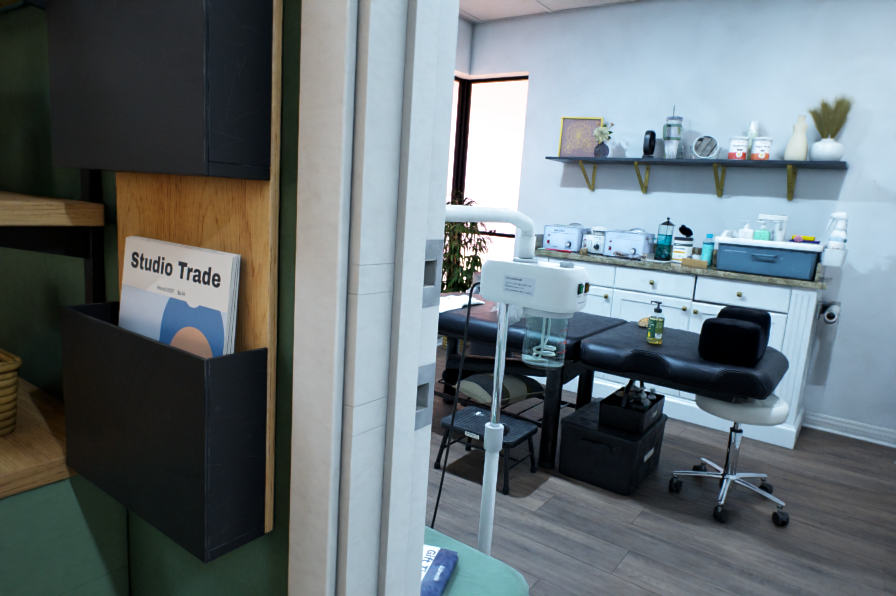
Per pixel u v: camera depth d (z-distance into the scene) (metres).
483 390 2.927
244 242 0.581
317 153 0.507
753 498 2.602
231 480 0.565
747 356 2.175
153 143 0.536
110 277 0.778
